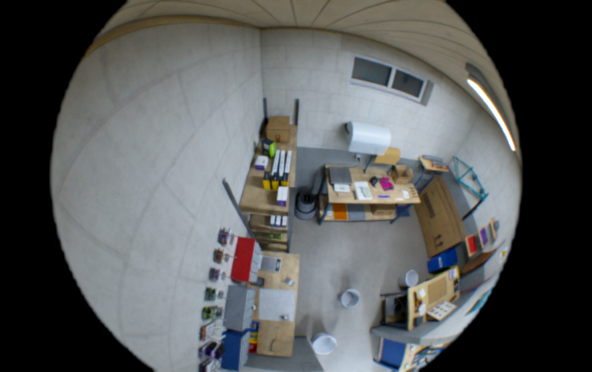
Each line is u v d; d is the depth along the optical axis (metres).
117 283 0.134
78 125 0.072
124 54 0.124
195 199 0.554
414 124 1.565
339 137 1.927
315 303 1.719
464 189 1.493
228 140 0.847
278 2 0.301
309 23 0.756
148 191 0.307
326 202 2.711
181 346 0.226
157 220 0.337
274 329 0.927
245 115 1.099
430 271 1.656
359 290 1.789
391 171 2.233
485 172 0.971
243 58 0.842
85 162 0.107
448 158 1.835
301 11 0.425
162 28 0.190
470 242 0.990
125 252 0.197
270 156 1.384
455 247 1.439
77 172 0.085
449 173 1.932
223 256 0.696
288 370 0.485
